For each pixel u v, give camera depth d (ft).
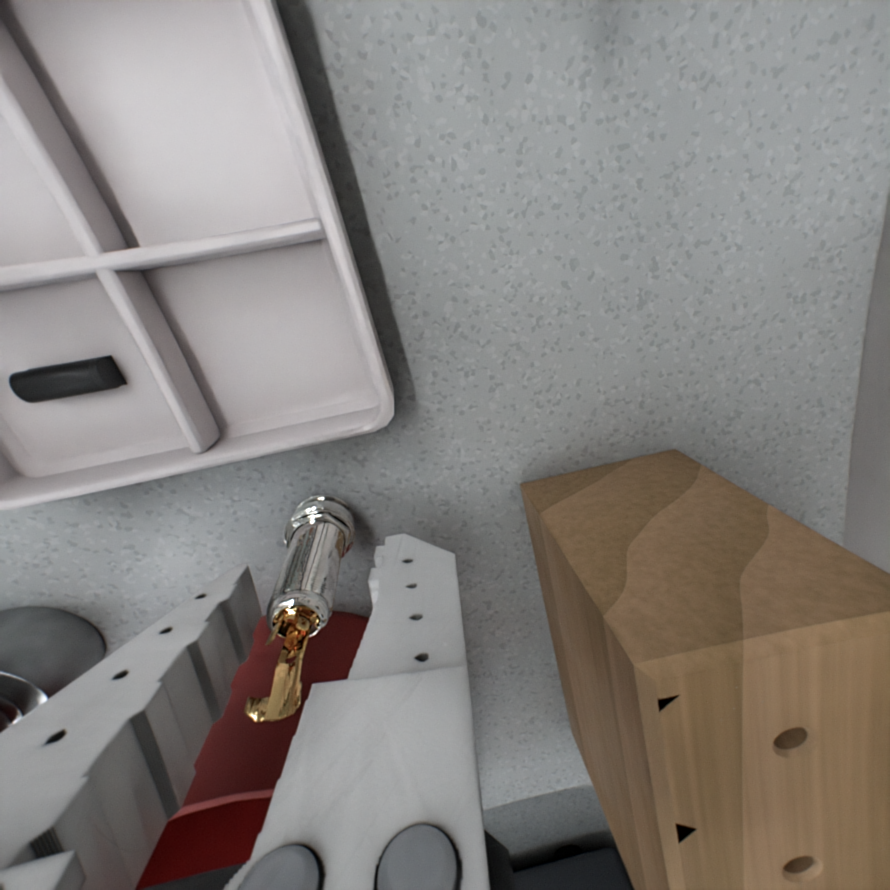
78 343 0.349
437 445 0.425
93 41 0.296
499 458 0.438
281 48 0.269
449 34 0.322
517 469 0.444
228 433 0.380
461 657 0.230
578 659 0.394
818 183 0.385
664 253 0.389
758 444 0.466
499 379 0.410
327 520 0.393
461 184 0.353
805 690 0.253
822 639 0.244
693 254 0.392
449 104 0.335
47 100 0.299
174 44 0.299
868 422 0.549
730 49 0.346
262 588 0.457
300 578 0.320
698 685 0.244
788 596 0.266
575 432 0.438
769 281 0.409
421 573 0.310
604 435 0.443
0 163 0.310
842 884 0.314
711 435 0.457
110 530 0.417
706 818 0.282
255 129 0.316
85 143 0.310
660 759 0.263
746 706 0.253
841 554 0.289
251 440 0.360
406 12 0.316
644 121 0.354
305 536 0.372
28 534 0.410
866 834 0.300
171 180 0.321
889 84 0.368
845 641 0.244
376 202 0.350
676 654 0.244
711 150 0.367
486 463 0.438
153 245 0.332
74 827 0.190
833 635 0.245
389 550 0.345
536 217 0.367
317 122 0.330
